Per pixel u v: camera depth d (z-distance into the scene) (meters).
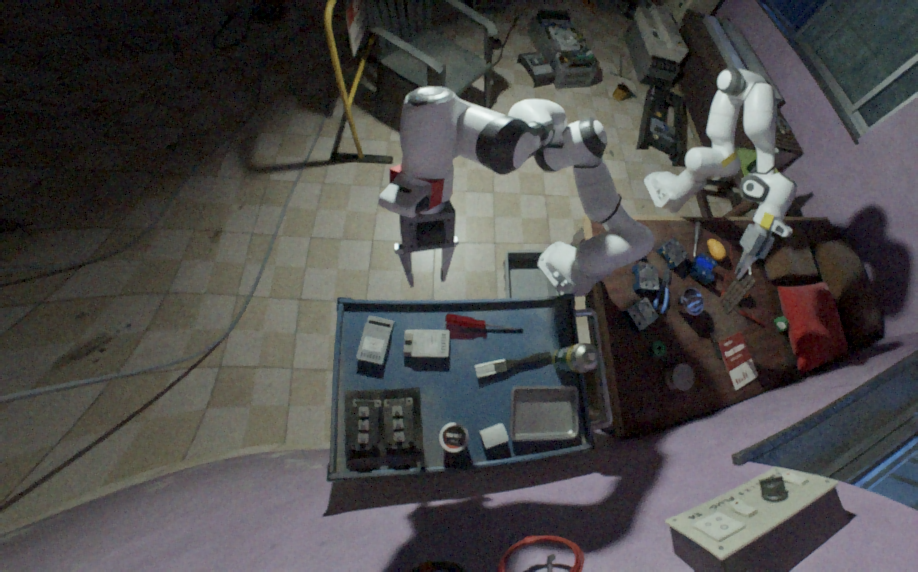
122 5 1.610
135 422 0.882
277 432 0.985
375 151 1.754
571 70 2.380
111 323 0.970
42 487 0.806
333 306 1.310
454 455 0.627
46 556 0.583
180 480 0.746
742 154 1.979
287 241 1.362
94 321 0.962
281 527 0.478
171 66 1.524
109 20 1.538
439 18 2.485
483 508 0.544
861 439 0.688
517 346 0.802
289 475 0.699
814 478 0.376
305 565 0.387
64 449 0.836
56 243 1.033
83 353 0.923
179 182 1.270
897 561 0.288
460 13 2.597
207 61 1.622
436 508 0.542
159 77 1.470
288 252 1.341
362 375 0.650
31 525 0.732
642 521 0.438
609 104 2.592
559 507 0.533
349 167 1.655
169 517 0.582
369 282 1.419
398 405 0.616
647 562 0.334
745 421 0.896
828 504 0.338
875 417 0.739
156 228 1.148
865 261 1.740
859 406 0.741
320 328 1.244
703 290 1.380
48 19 1.443
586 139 0.855
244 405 0.987
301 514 0.512
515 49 2.571
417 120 0.459
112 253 1.053
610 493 0.574
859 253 1.784
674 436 0.920
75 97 1.293
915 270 1.453
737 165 1.288
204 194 1.293
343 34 2.092
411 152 0.478
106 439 0.856
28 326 0.926
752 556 0.285
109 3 1.591
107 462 0.840
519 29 2.725
